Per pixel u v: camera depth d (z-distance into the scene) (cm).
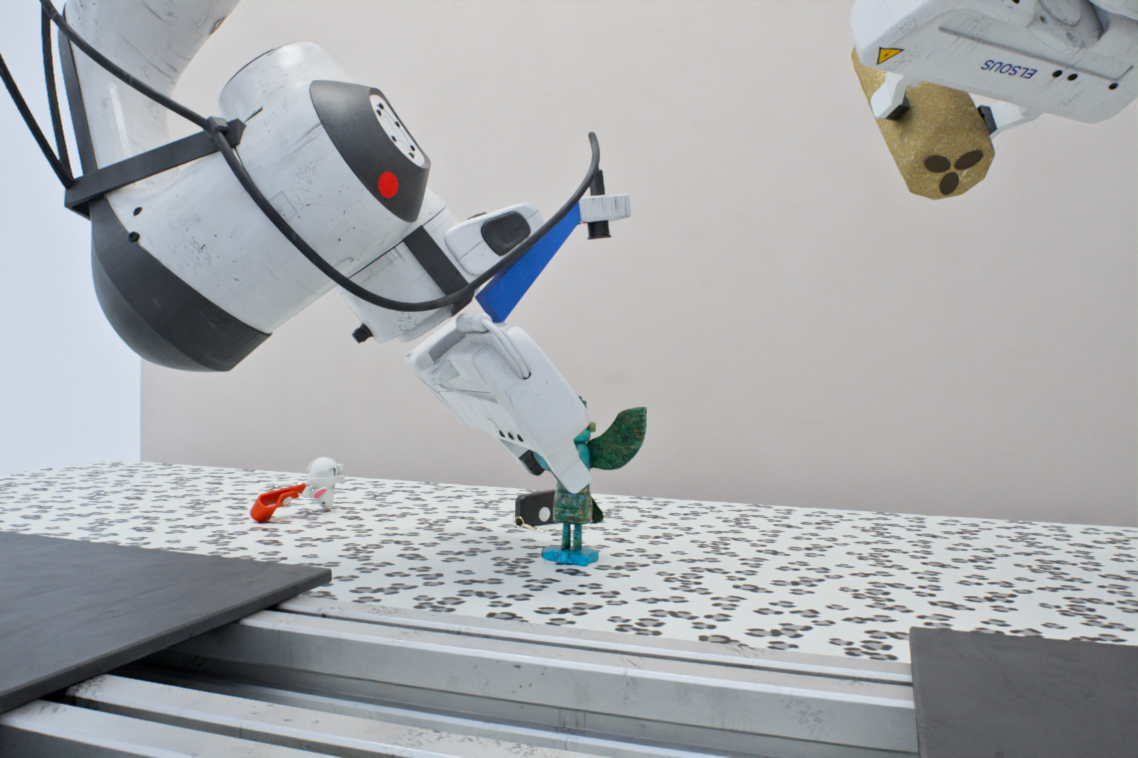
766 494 96.5
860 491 93.6
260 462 115.8
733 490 97.6
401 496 90.7
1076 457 87.3
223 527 73.1
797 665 30.9
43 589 35.4
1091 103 59.0
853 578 60.7
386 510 82.7
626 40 100.0
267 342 115.0
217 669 35.7
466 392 64.6
